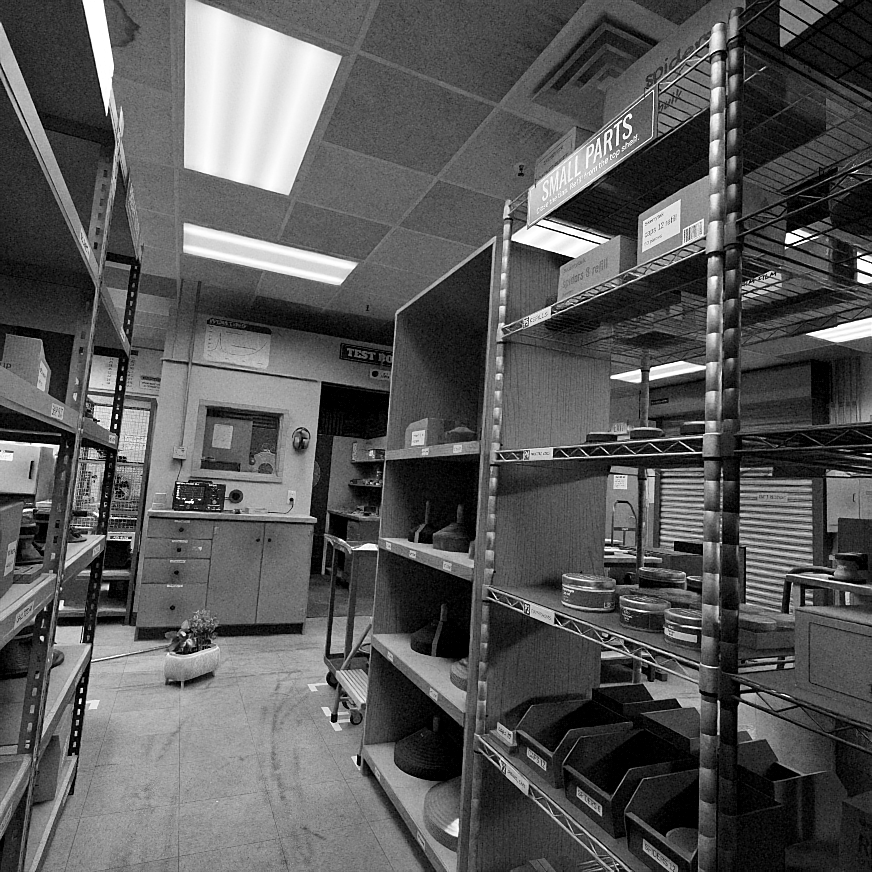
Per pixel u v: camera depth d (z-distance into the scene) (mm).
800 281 1253
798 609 839
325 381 5013
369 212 3258
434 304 2328
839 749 2465
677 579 1545
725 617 888
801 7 1023
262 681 3285
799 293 1238
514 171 2744
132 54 2145
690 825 1127
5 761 1230
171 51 2117
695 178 1488
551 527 1720
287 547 4329
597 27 1926
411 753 2134
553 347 1771
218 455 6528
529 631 1663
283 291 4706
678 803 1119
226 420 6591
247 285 4625
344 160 2753
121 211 1867
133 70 2233
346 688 2604
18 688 1624
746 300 1362
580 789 1197
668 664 4220
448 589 2503
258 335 4801
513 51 2007
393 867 1749
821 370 5619
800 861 1066
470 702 1570
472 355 2636
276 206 3262
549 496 1725
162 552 3978
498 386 1630
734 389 922
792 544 5827
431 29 1934
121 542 4803
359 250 3792
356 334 5893
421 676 1860
